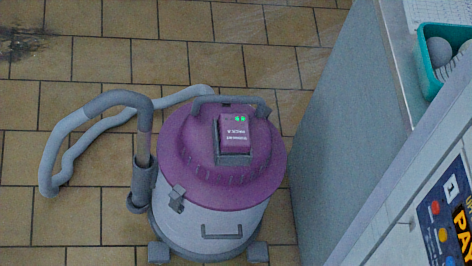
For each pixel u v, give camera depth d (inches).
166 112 100.70
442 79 63.64
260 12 113.80
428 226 54.60
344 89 78.01
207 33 109.62
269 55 109.44
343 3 118.06
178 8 111.27
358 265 68.51
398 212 60.12
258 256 87.34
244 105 78.80
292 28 113.18
